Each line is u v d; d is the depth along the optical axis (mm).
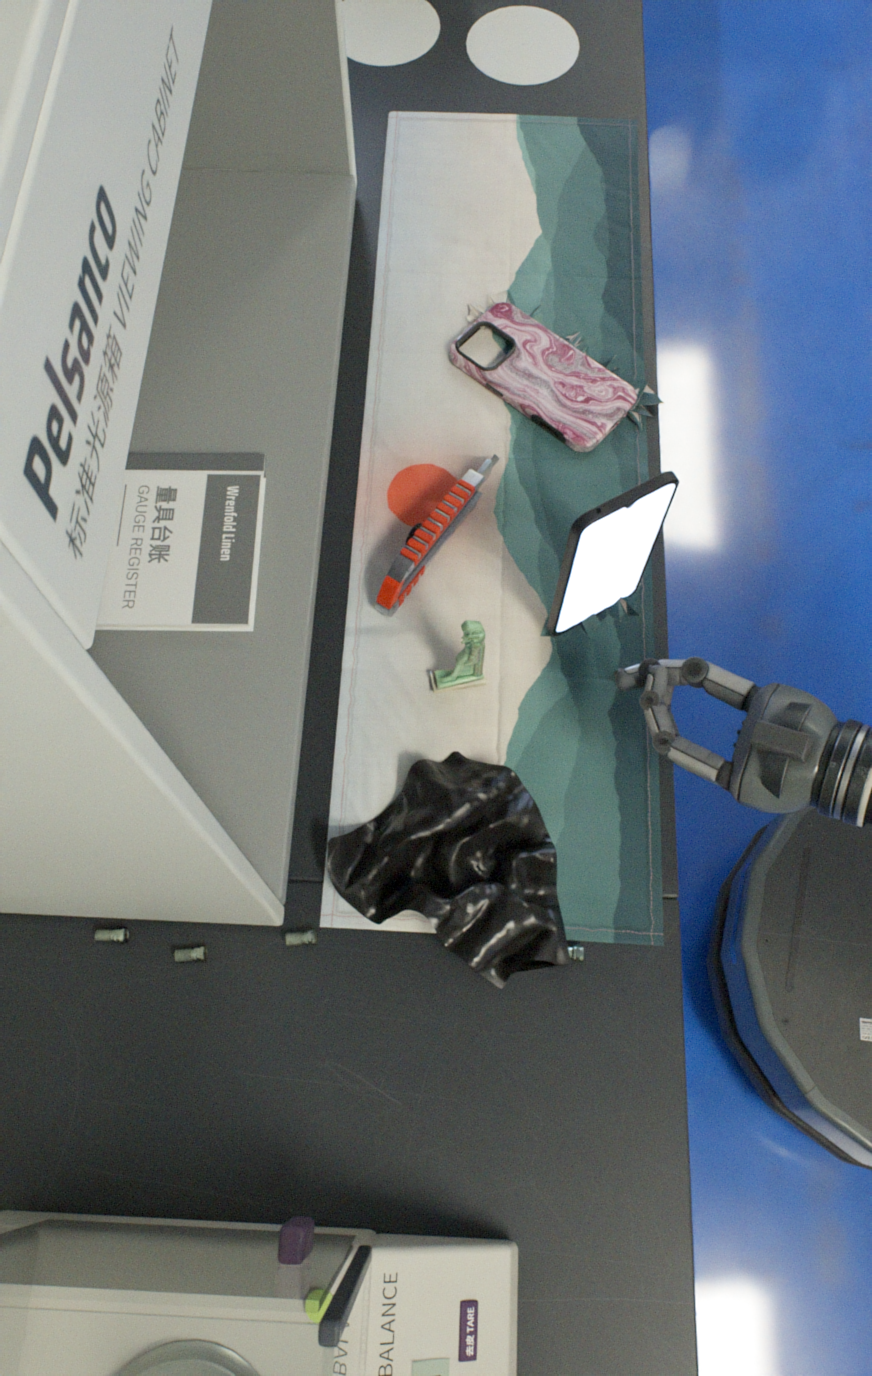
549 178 972
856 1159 1297
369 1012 693
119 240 317
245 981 700
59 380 274
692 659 662
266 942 710
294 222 913
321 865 730
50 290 267
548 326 907
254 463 807
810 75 2225
